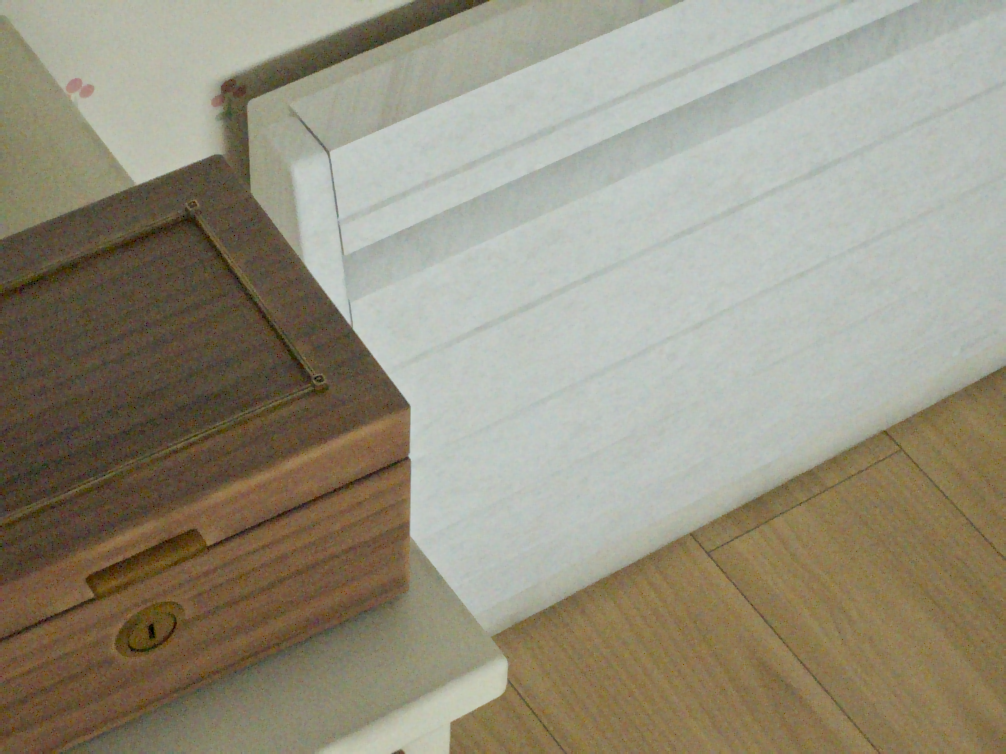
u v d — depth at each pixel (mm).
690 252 1555
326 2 1405
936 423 2090
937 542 2013
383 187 1390
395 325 1448
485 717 1899
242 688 1012
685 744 1889
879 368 1808
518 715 1901
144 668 976
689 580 1983
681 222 1535
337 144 1361
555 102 1427
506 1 1455
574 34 1421
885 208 1642
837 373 1767
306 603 1005
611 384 1593
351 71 1414
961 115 1629
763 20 1483
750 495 2028
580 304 1526
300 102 1380
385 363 1460
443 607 1039
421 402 1497
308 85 1406
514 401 1546
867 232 1647
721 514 2022
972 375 2110
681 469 1745
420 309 1452
